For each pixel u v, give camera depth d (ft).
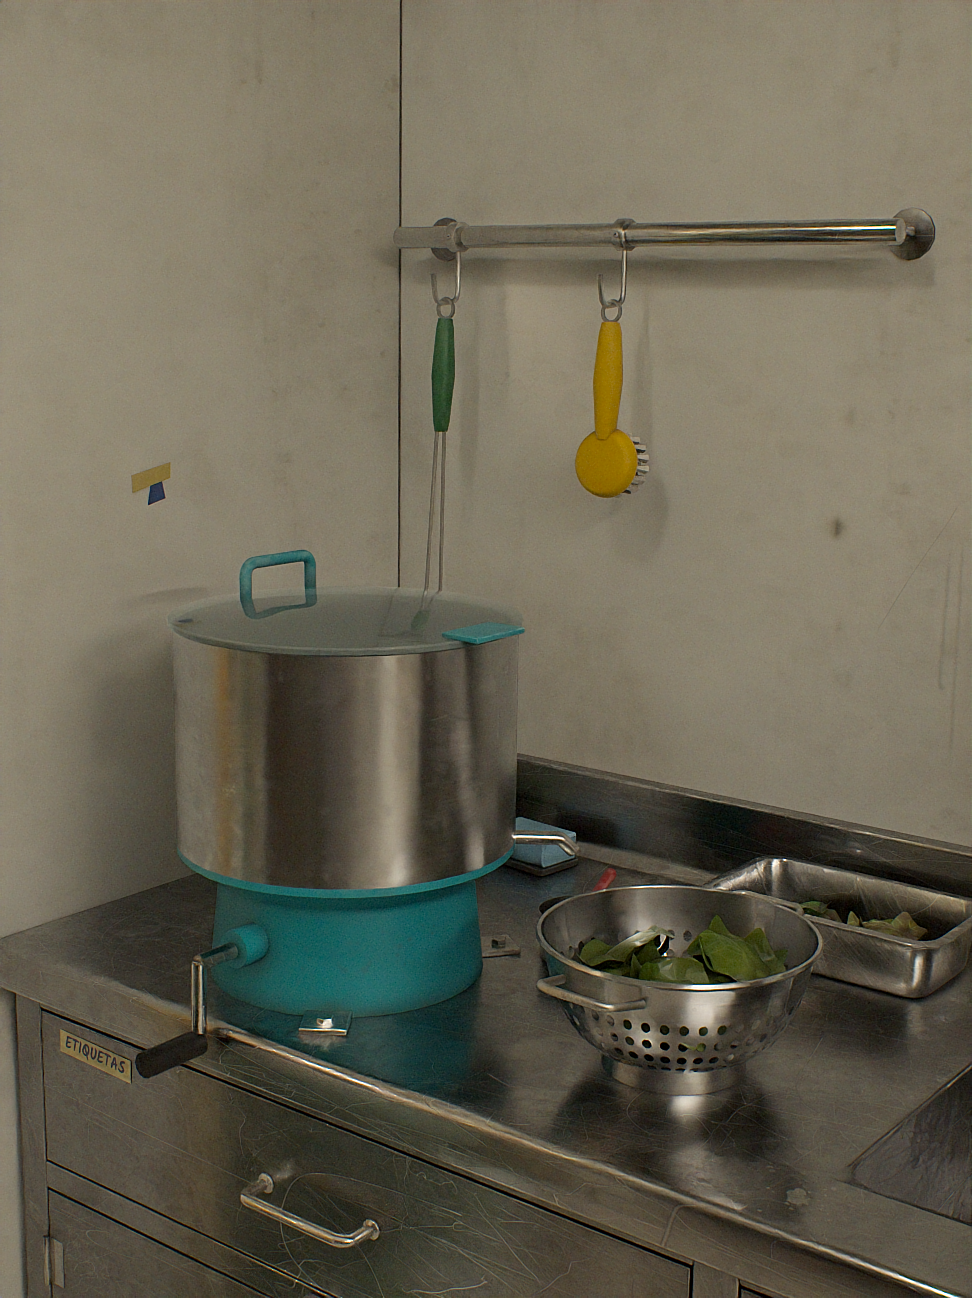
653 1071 4.812
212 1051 5.257
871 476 5.994
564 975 4.744
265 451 6.660
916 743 6.039
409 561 7.330
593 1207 4.434
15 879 5.981
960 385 5.753
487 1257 4.801
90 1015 5.600
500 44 6.669
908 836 6.063
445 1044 5.108
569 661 6.896
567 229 6.305
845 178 5.892
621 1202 4.376
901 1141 4.665
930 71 5.659
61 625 5.995
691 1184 4.316
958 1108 4.973
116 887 6.350
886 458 5.950
